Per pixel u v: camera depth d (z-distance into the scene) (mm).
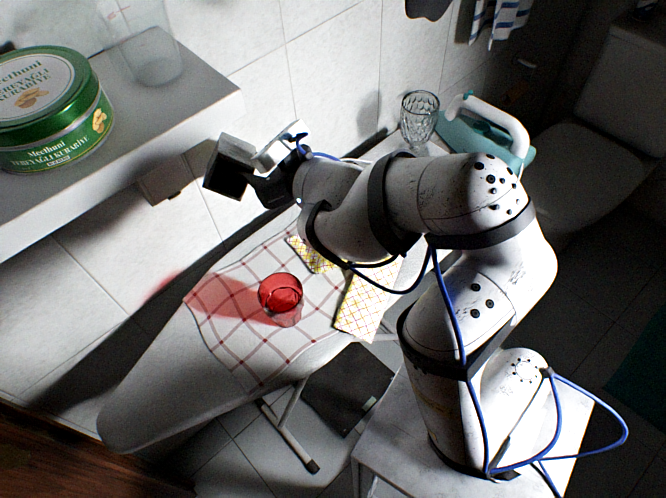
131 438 798
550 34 1628
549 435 773
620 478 1490
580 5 1655
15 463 754
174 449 1574
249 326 903
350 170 584
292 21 813
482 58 1387
